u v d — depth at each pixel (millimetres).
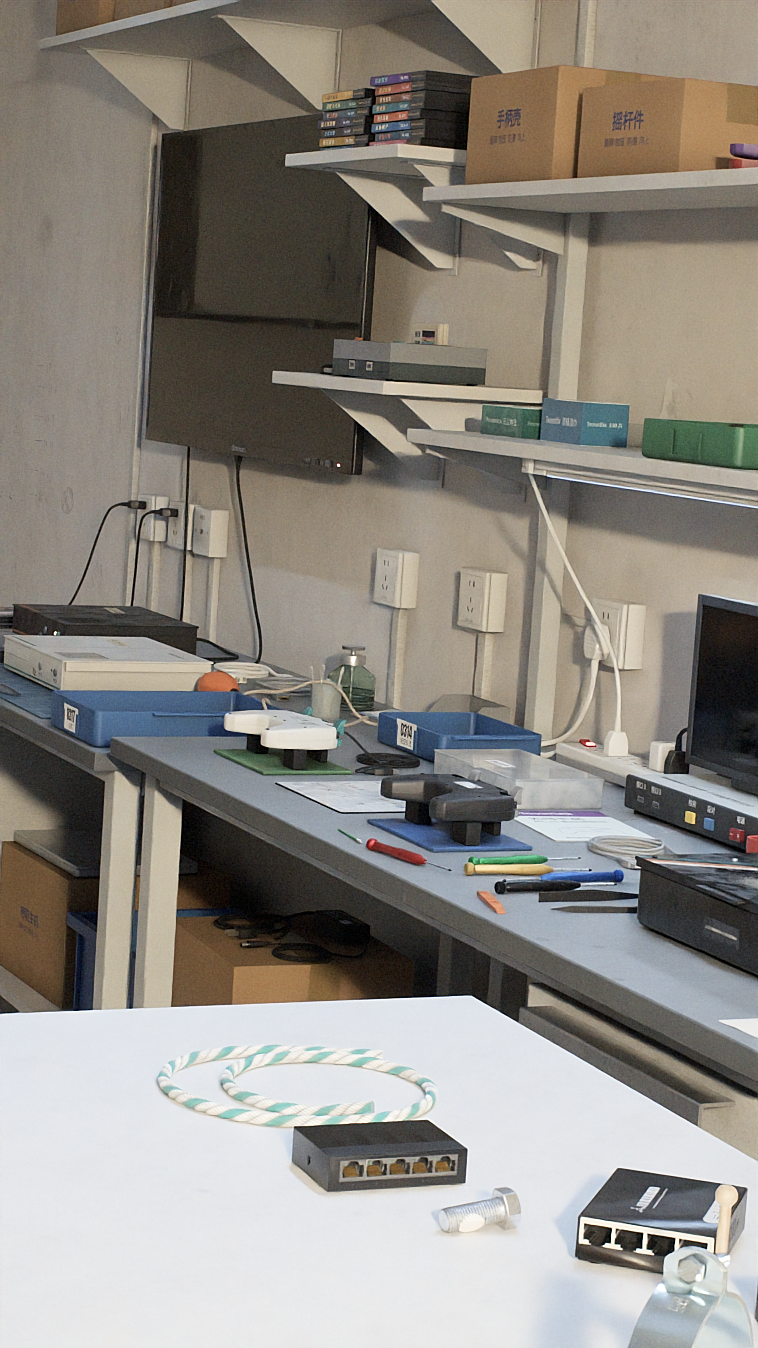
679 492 3038
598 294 3675
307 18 4346
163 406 4981
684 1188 1745
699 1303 1312
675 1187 1746
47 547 5893
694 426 2997
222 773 3281
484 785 2960
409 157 3657
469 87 3706
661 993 2283
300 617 4606
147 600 5306
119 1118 1927
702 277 3430
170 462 5195
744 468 2927
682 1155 1927
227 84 4941
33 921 4611
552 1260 1685
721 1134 2237
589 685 3687
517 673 3879
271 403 4506
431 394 3718
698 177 2956
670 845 2990
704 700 3175
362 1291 1607
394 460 4267
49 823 4835
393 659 4230
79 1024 2179
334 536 4478
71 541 5742
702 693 3179
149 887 3497
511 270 3909
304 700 4225
